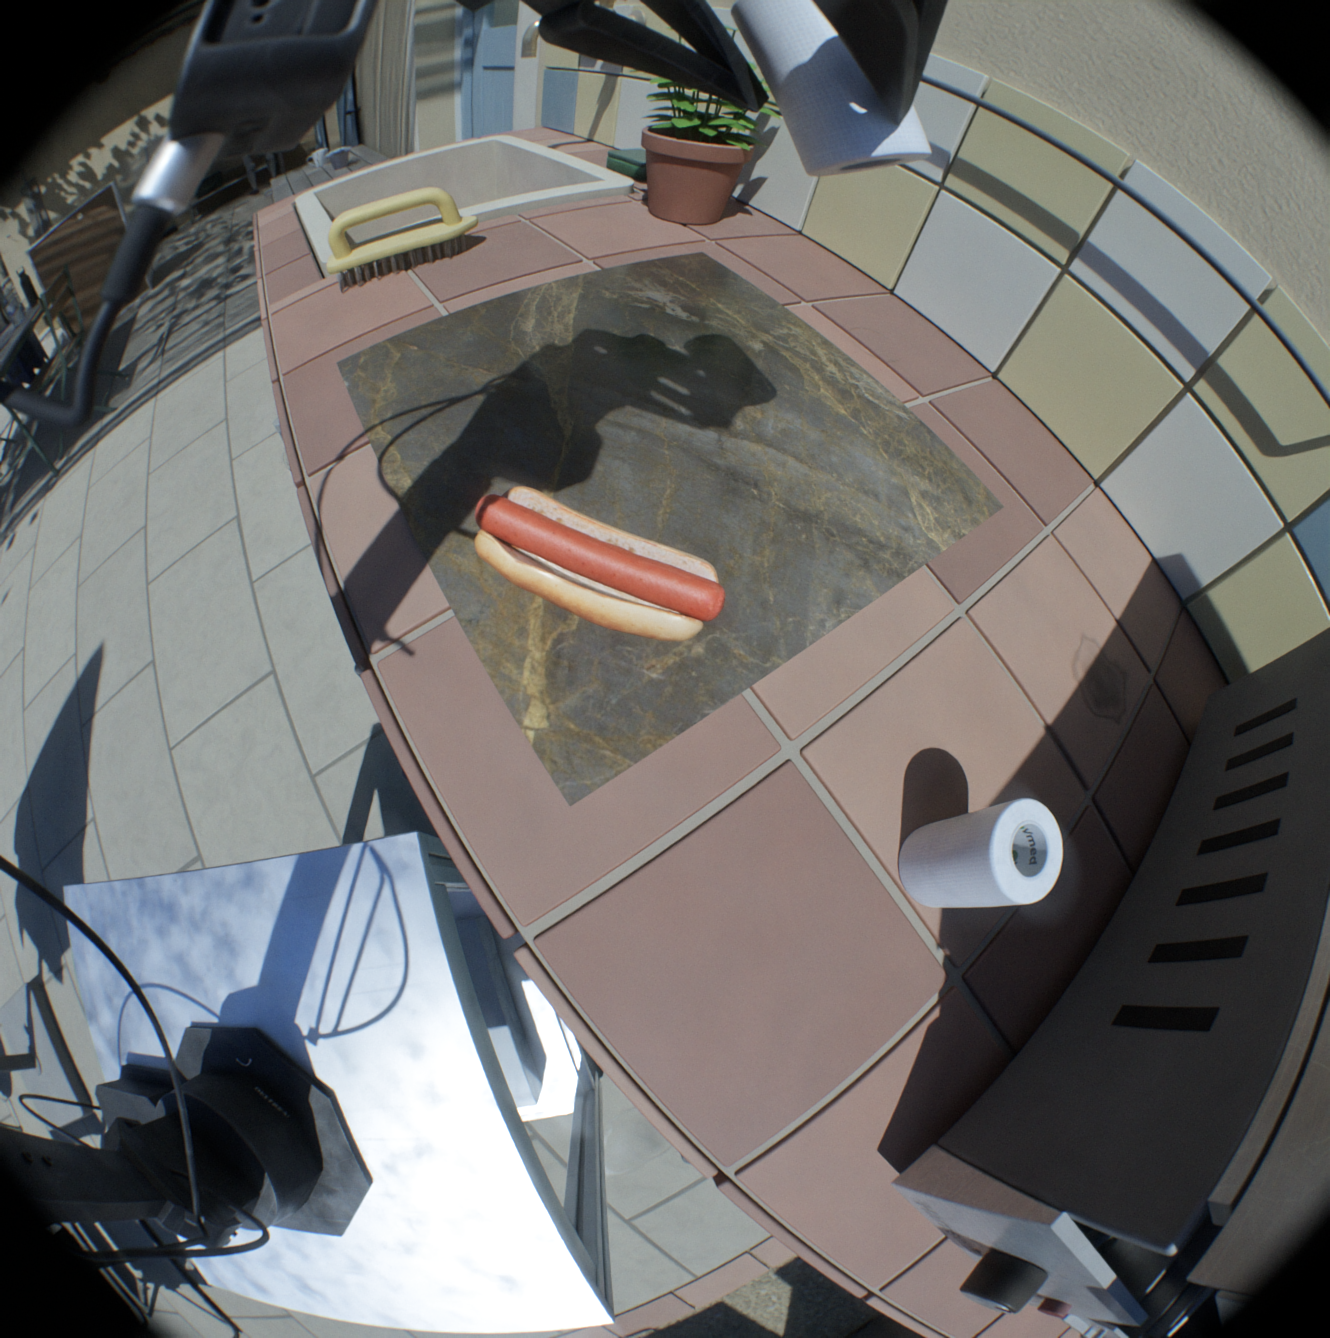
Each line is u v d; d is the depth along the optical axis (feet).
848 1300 2.122
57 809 2.485
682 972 0.708
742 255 1.506
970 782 0.885
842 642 0.950
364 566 0.866
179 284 5.751
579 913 0.721
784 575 0.977
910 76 0.208
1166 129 0.390
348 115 4.482
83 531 3.527
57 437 3.930
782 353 1.260
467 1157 0.870
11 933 1.703
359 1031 0.952
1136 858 0.879
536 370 1.104
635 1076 0.646
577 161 1.770
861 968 0.741
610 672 0.857
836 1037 0.693
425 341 1.114
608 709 0.834
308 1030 0.917
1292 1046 0.189
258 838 3.035
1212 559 1.070
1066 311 1.086
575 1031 0.654
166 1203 0.244
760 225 1.671
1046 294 1.125
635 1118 2.788
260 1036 0.858
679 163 1.290
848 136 0.316
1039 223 0.950
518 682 0.828
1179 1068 0.334
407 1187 0.791
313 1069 0.875
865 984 0.731
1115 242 0.795
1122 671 1.064
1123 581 1.197
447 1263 0.696
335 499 0.910
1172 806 0.842
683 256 1.433
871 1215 0.557
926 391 1.325
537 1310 0.665
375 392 1.026
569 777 0.787
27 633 2.907
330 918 1.047
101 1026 0.668
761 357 1.236
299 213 1.529
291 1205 0.556
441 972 1.057
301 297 1.191
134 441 4.103
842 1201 0.570
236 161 7.132
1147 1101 0.335
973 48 0.606
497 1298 0.664
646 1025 0.670
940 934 0.774
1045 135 0.653
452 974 1.062
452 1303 0.621
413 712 0.788
